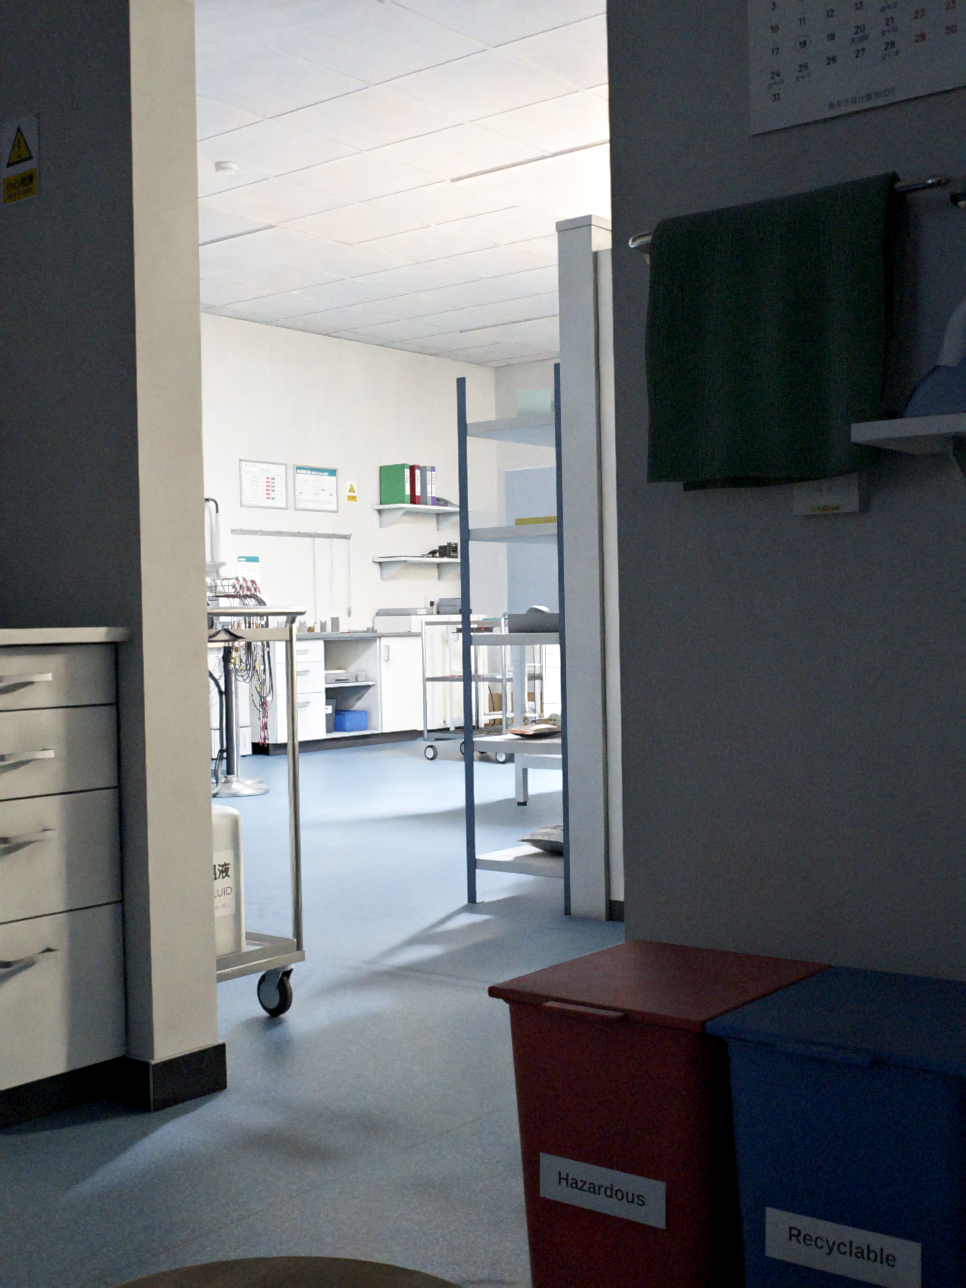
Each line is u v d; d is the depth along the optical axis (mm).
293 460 10999
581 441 4341
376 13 5333
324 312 10444
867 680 1854
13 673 2557
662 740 2036
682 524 2009
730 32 1944
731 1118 1658
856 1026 1550
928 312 1793
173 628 2748
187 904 2770
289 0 5166
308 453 11118
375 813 6941
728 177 1952
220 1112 2688
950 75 1757
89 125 2752
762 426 1821
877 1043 1486
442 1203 2244
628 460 2058
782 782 1928
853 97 1832
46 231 2838
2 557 2949
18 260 2894
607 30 2060
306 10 5255
